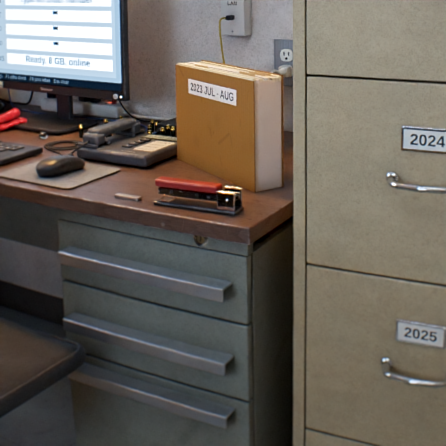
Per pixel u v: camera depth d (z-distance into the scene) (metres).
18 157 1.613
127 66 1.848
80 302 1.413
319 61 1.200
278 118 1.406
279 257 1.342
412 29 1.126
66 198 1.365
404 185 1.105
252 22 1.962
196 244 1.275
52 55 1.955
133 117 2.080
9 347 1.319
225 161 1.465
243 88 1.395
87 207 1.343
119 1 1.830
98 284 1.387
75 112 2.165
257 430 1.283
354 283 1.200
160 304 1.332
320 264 1.225
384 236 1.170
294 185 1.236
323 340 1.233
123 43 1.835
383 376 1.187
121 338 1.329
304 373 1.256
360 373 1.206
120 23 1.833
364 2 1.158
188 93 1.579
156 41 2.106
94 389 1.419
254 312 1.259
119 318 1.370
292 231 1.389
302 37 1.210
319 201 1.218
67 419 1.823
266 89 1.387
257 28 1.957
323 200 1.214
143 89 2.139
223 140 1.467
